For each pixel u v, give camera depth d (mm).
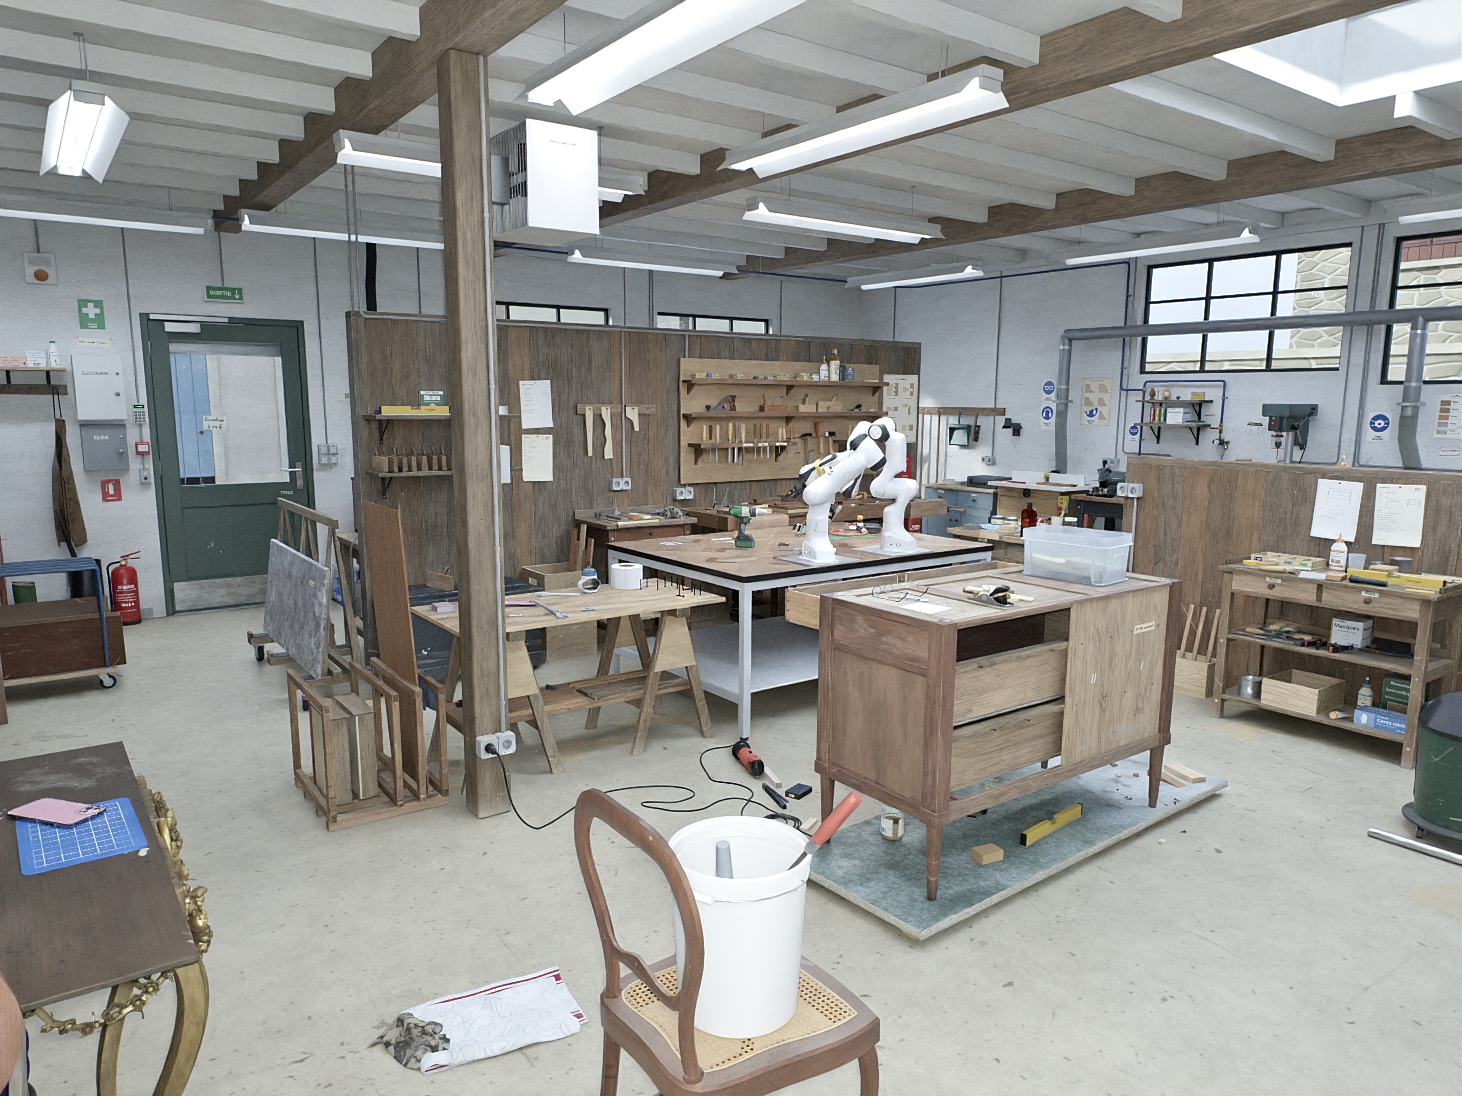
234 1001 2659
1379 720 4547
